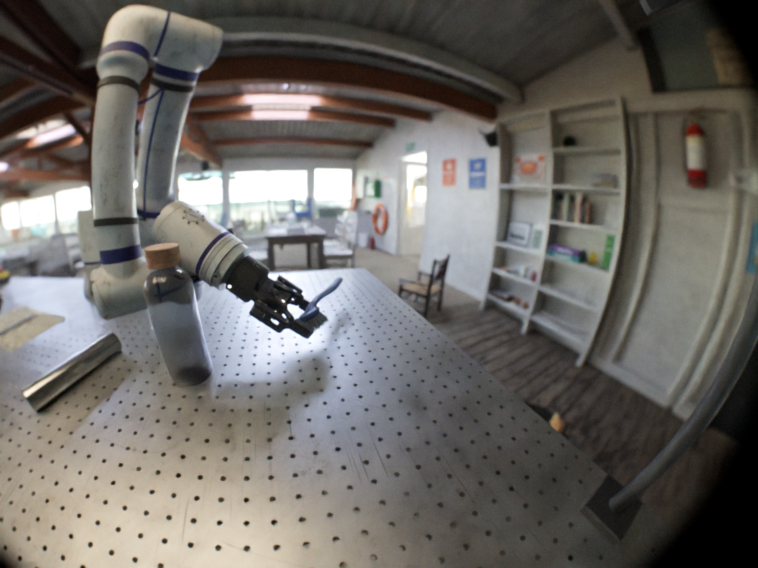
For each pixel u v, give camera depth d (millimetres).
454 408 243
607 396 725
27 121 887
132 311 338
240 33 1030
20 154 1935
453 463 165
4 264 751
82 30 607
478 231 2553
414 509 123
